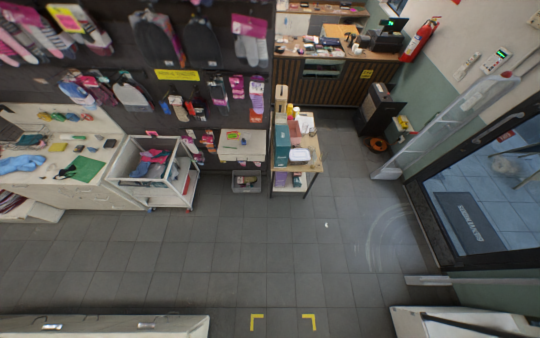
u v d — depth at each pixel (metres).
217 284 1.851
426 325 1.368
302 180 2.274
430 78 2.162
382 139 2.980
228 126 1.741
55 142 1.731
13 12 0.891
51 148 1.667
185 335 1.090
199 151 2.016
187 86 1.363
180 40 1.113
